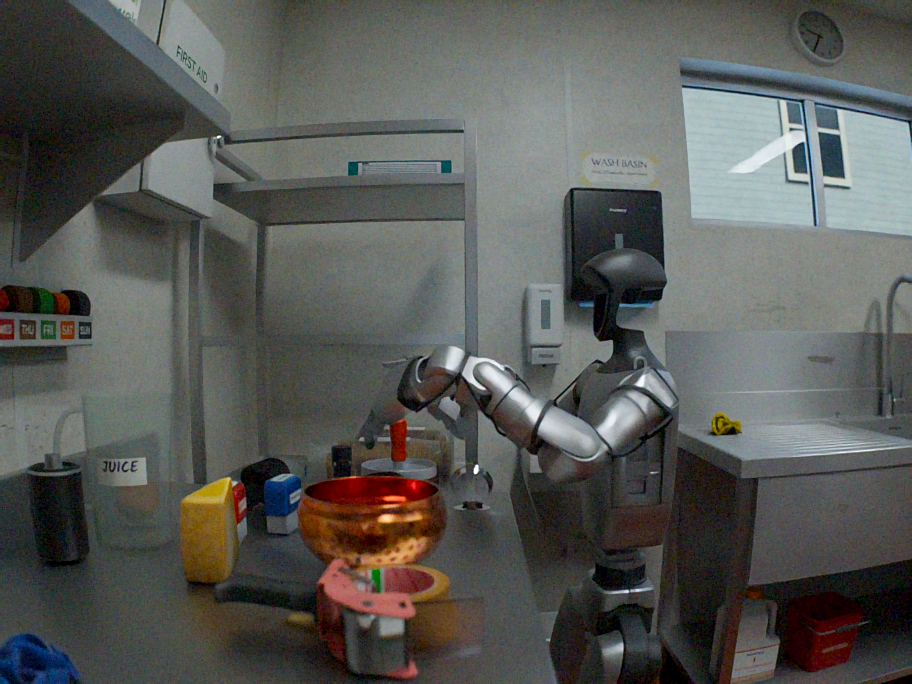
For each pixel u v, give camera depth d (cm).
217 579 69.5
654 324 211.3
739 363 210.9
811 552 146.7
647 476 100.6
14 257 77.8
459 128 132.0
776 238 210.3
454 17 209.5
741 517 148.3
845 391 209.6
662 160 210.1
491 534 94.3
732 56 208.9
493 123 210.3
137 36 57.1
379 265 211.6
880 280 210.2
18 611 53.7
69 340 85.3
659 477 101.1
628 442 86.0
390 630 50.8
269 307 211.8
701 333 210.8
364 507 71.0
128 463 78.5
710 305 211.0
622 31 209.1
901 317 210.4
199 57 114.0
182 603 63.4
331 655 54.6
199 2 135.2
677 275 210.9
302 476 160.6
